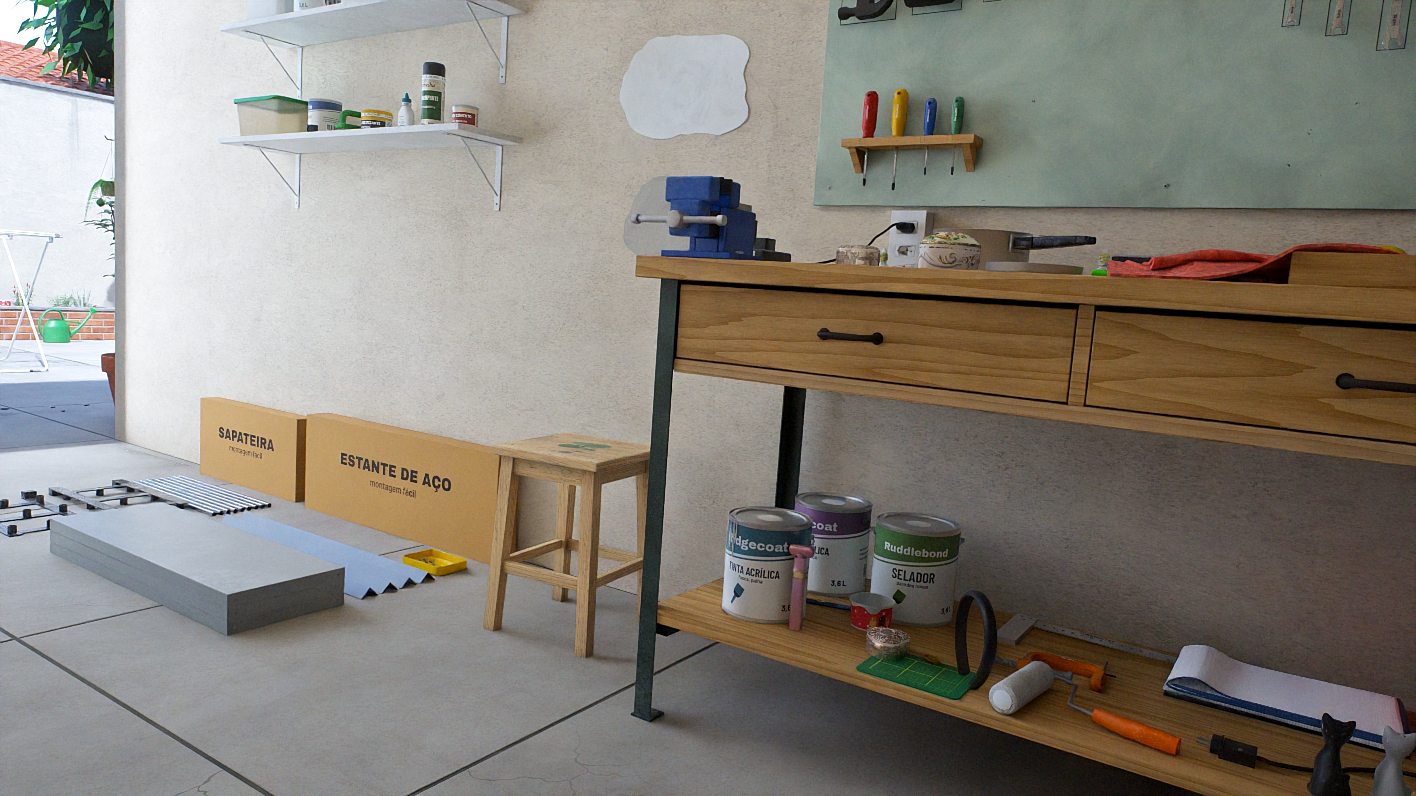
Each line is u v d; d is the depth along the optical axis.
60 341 8.310
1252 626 1.749
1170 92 1.761
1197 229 1.764
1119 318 1.315
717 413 2.393
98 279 9.182
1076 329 1.348
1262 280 1.294
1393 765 1.229
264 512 3.153
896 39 2.054
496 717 1.797
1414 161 1.564
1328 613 1.681
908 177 2.056
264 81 3.423
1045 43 1.881
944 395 1.462
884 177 2.087
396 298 3.074
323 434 3.167
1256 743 1.411
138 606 2.236
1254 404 1.229
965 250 1.496
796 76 2.215
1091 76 1.836
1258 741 1.418
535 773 1.602
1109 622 1.890
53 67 12.860
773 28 2.242
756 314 1.644
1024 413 1.395
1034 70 1.895
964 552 2.050
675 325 1.739
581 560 2.107
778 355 1.624
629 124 2.496
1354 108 1.605
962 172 1.989
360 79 3.116
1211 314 1.483
